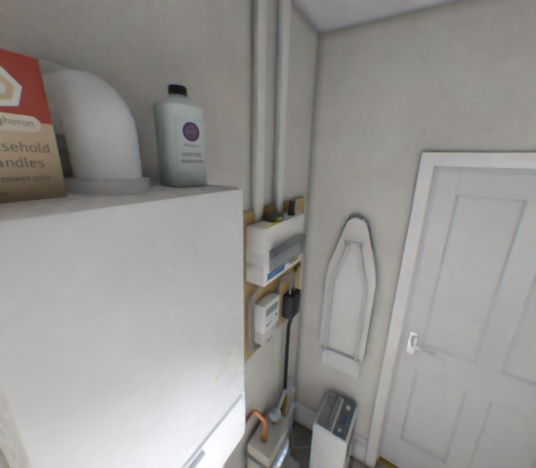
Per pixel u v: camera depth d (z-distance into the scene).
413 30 1.104
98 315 0.319
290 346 1.710
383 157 1.276
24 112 0.303
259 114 0.937
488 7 0.975
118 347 0.350
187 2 0.649
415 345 1.475
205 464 0.583
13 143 0.298
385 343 1.491
